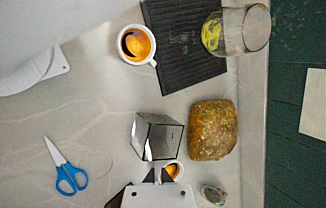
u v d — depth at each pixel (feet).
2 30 0.207
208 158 1.466
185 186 0.740
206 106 1.386
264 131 1.622
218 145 1.391
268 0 1.229
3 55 0.236
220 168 1.916
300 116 1.313
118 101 1.186
